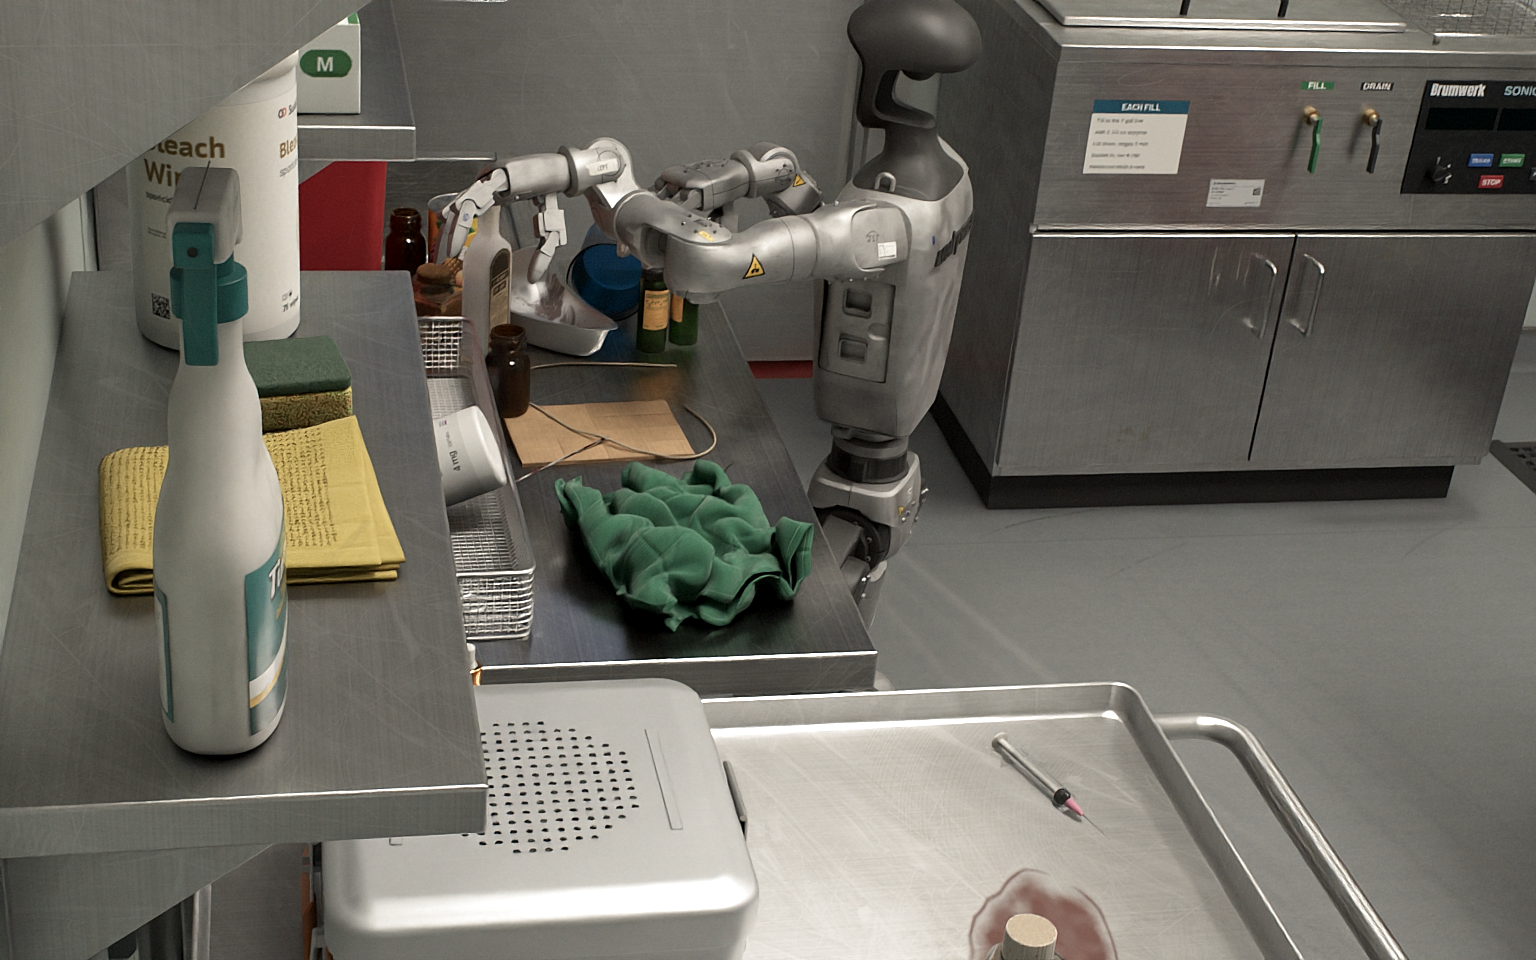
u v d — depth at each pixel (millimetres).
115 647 1097
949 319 2468
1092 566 3937
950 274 2396
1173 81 3670
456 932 1389
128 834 994
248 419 978
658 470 2130
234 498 972
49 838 987
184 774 1009
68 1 886
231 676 998
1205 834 1734
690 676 1911
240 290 955
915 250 2300
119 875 1098
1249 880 1656
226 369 968
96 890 1100
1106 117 3678
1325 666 3694
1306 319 3944
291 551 1171
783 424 4348
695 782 1532
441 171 3074
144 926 2049
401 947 1386
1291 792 1767
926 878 1673
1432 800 3370
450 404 2296
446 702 1077
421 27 4102
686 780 1534
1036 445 3966
